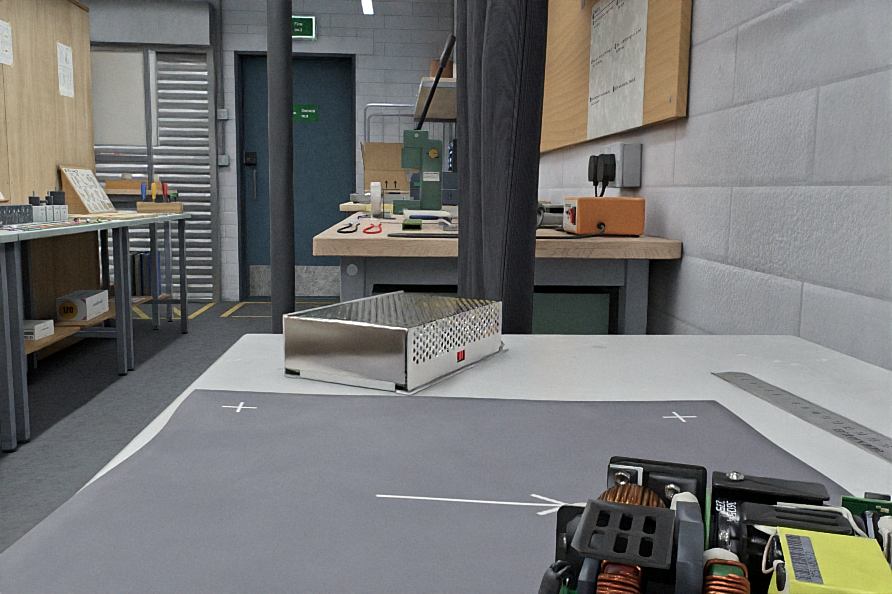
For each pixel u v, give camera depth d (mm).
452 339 535
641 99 1432
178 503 312
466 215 1080
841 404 478
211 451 373
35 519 2294
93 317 4330
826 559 198
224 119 6512
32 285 4085
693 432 415
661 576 234
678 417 442
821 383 531
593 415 444
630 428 420
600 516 238
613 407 461
